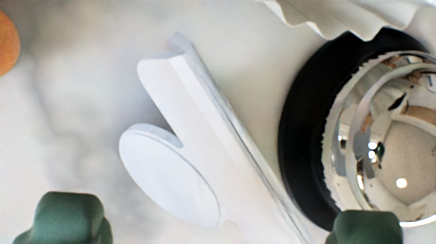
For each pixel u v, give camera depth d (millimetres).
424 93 332
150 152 302
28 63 299
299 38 352
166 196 318
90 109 313
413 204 337
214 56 334
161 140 293
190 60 255
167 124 330
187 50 254
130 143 306
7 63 275
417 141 329
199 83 258
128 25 315
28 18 296
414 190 334
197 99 262
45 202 214
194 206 309
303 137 349
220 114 263
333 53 352
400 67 341
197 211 310
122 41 315
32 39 298
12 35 274
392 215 216
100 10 309
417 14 380
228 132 266
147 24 318
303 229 285
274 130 354
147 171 313
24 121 302
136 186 328
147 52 320
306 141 349
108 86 315
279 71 350
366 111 332
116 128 320
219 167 281
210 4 330
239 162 272
